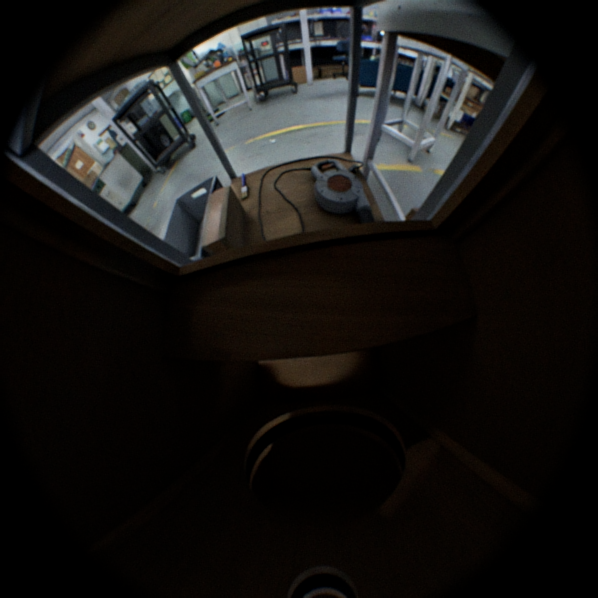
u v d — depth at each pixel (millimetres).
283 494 270
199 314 133
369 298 110
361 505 193
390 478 210
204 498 78
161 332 137
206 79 889
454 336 115
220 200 390
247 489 103
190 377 168
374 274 113
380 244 119
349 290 114
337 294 115
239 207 469
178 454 105
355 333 105
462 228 85
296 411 314
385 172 724
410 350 211
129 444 58
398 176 702
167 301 148
